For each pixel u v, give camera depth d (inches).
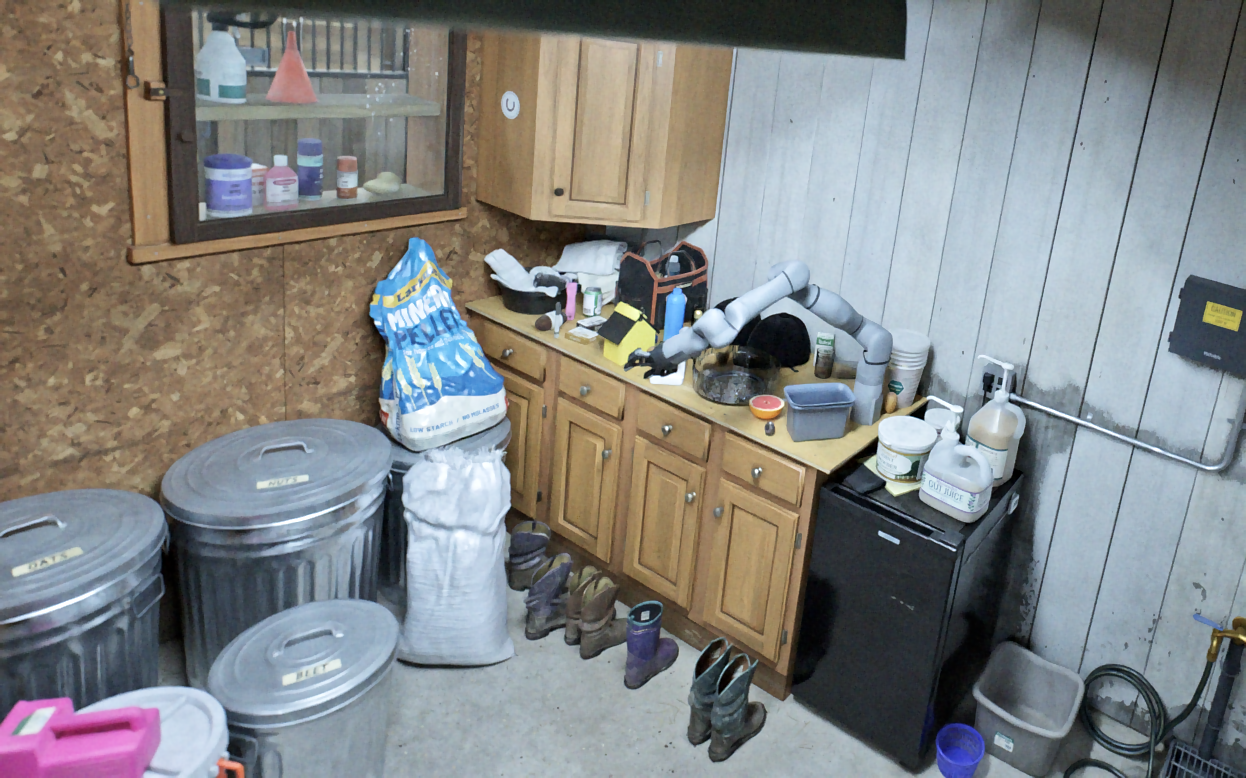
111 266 84.04
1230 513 99.05
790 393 100.54
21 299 78.69
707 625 107.80
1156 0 95.43
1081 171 102.04
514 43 110.34
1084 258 103.29
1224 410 97.80
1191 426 99.87
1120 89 98.59
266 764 74.84
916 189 112.91
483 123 115.33
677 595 108.48
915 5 109.41
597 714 97.57
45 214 78.72
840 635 98.22
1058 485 108.87
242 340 96.29
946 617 91.93
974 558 96.24
